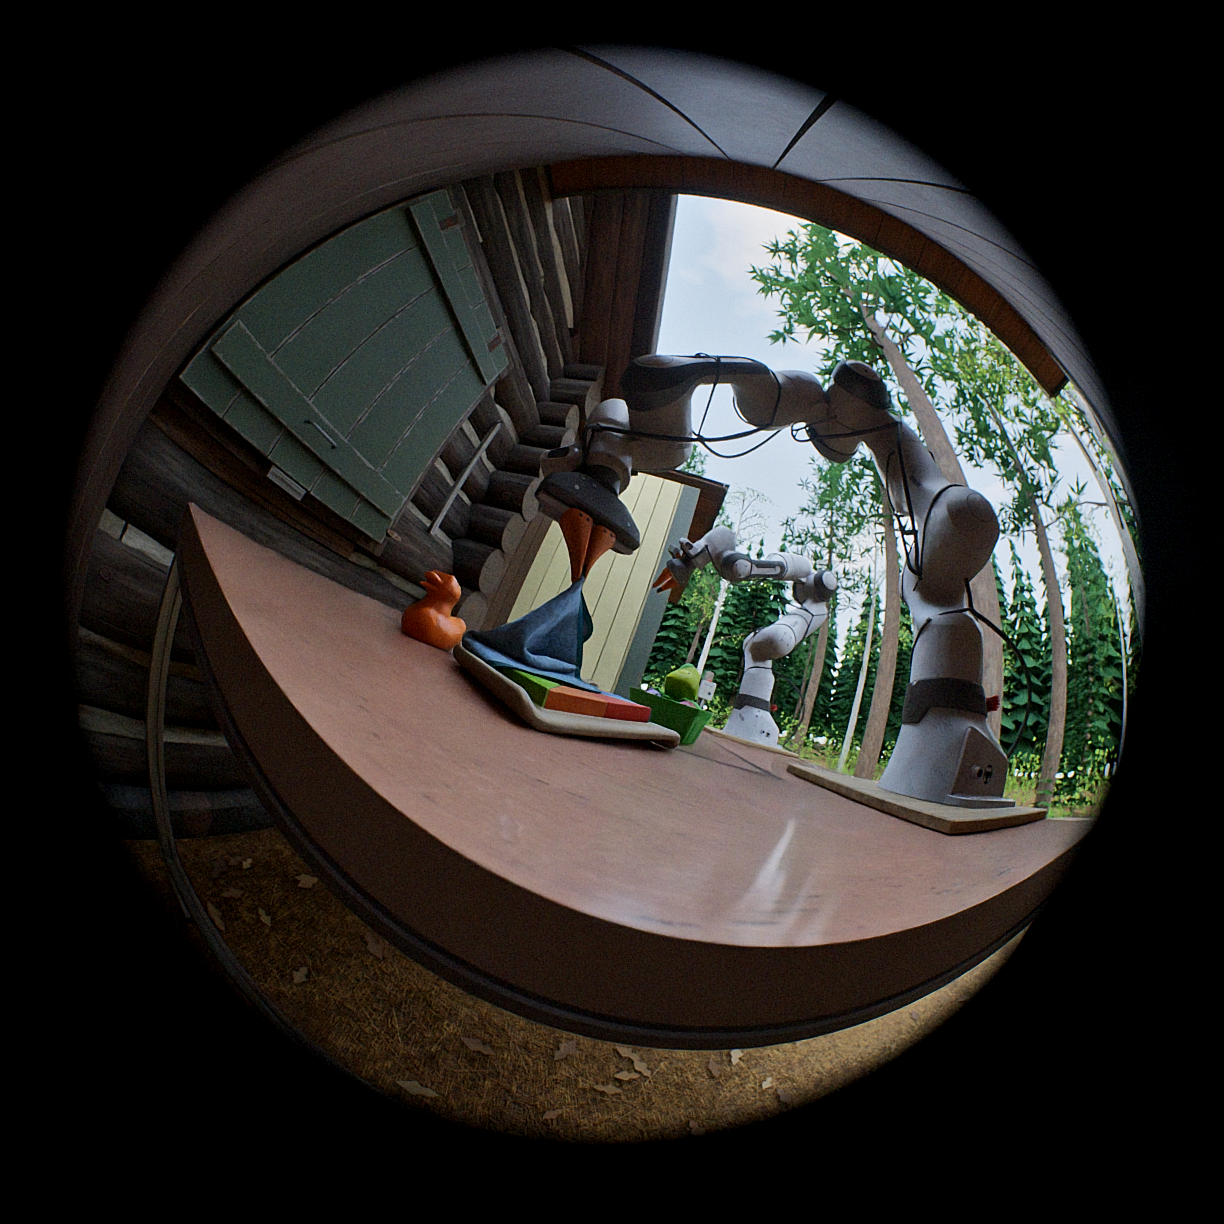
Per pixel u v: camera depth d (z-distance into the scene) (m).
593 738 0.218
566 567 2.049
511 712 0.196
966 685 0.184
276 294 0.175
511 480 1.192
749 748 0.656
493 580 1.185
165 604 0.124
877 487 5.240
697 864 0.068
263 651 0.067
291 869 0.330
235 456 0.281
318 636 0.124
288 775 0.050
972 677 0.184
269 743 0.053
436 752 0.085
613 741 0.234
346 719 0.070
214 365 0.145
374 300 0.375
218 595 0.076
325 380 0.389
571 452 0.400
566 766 0.129
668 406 0.357
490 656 0.250
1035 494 1.852
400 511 0.775
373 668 0.134
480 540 1.172
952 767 0.156
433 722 0.109
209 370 0.140
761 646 0.940
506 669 0.253
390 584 0.884
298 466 0.413
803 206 0.362
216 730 0.329
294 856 0.375
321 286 0.247
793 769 0.344
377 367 0.486
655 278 1.038
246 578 0.118
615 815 0.091
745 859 0.074
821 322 3.187
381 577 0.847
